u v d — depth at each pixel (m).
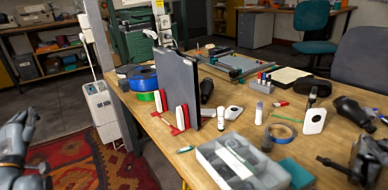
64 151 1.905
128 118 1.568
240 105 0.920
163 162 1.687
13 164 0.487
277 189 0.511
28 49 3.542
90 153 1.850
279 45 4.137
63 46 3.254
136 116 0.952
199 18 5.175
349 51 1.137
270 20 3.966
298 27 2.694
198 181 0.590
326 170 0.582
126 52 1.700
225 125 0.804
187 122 0.788
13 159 0.491
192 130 0.795
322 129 0.733
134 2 1.486
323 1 2.556
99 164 1.724
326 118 0.785
